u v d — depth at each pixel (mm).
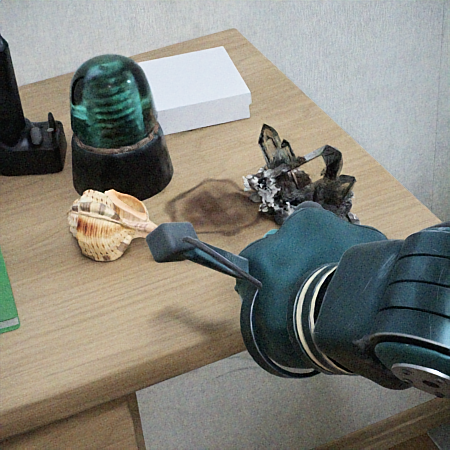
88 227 739
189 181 840
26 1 945
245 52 1004
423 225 773
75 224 752
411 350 450
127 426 728
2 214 822
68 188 844
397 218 782
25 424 671
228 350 712
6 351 698
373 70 1157
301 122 898
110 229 743
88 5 972
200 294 730
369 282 493
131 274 753
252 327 577
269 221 791
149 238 585
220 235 781
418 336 445
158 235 581
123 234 755
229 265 574
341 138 873
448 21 1164
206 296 728
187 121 893
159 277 748
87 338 703
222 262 574
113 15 988
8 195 842
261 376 1357
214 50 956
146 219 759
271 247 588
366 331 479
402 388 517
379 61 1154
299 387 1402
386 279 486
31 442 697
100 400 687
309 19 1084
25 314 727
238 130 895
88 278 753
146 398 1290
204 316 712
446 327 443
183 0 1011
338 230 584
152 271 754
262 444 1435
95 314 721
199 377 1309
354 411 1481
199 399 1331
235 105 896
